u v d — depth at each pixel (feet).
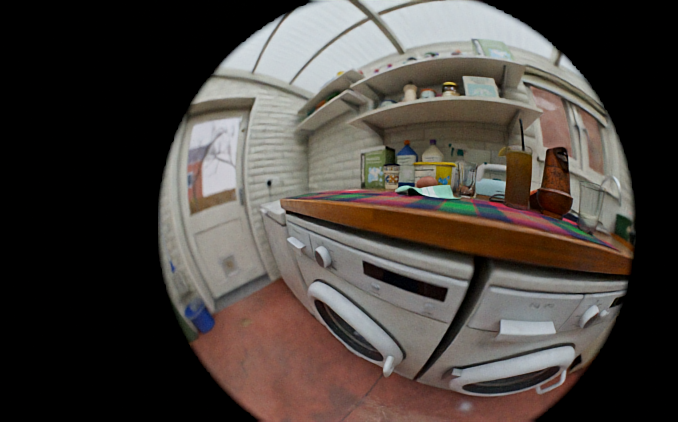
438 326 0.645
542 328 0.267
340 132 3.005
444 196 1.052
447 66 1.015
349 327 1.687
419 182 1.519
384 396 1.010
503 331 0.365
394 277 0.662
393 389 1.161
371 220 0.628
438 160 1.919
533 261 0.324
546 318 0.288
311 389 0.811
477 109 1.196
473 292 0.666
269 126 2.260
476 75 1.025
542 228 0.317
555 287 0.271
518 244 0.349
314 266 1.213
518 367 0.299
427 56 1.057
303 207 0.961
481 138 1.685
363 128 2.278
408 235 0.556
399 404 0.852
